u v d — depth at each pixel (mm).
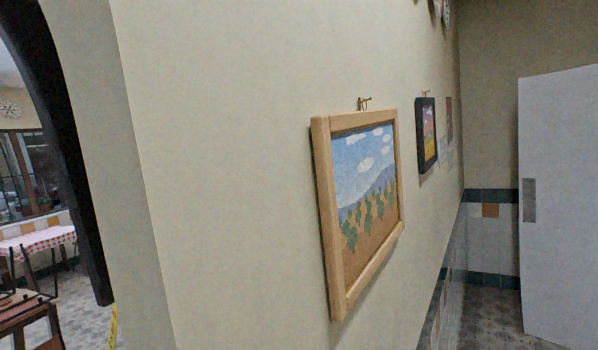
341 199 600
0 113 4747
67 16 289
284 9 477
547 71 2848
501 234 3259
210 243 344
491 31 2982
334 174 575
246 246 394
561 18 2767
